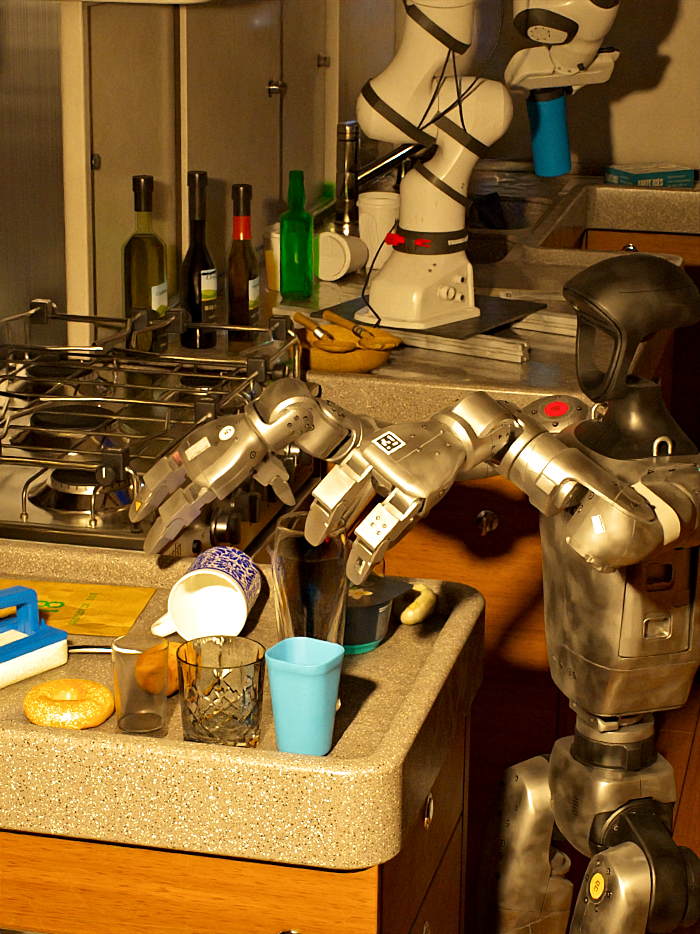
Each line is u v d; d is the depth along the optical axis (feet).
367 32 16.578
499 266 13.904
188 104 12.335
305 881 6.536
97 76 11.064
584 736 7.856
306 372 10.826
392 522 6.391
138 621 7.763
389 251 13.732
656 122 17.269
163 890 6.660
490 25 17.363
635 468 7.354
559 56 12.894
